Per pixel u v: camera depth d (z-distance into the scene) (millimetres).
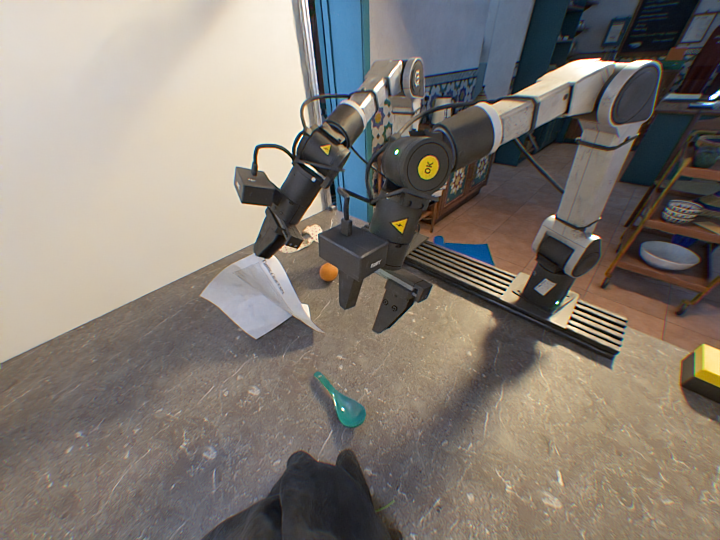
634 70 279
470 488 373
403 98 556
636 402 448
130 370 552
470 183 2758
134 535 355
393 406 465
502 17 3114
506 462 394
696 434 407
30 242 542
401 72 495
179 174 679
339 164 416
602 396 458
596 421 429
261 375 526
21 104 468
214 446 432
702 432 409
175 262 758
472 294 660
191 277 786
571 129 4412
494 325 588
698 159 1393
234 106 706
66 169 537
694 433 409
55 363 576
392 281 338
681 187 2040
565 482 372
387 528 339
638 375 483
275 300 559
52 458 432
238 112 718
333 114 431
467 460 398
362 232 300
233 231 845
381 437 429
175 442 440
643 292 1822
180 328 633
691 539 323
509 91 3424
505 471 385
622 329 526
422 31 1976
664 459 386
